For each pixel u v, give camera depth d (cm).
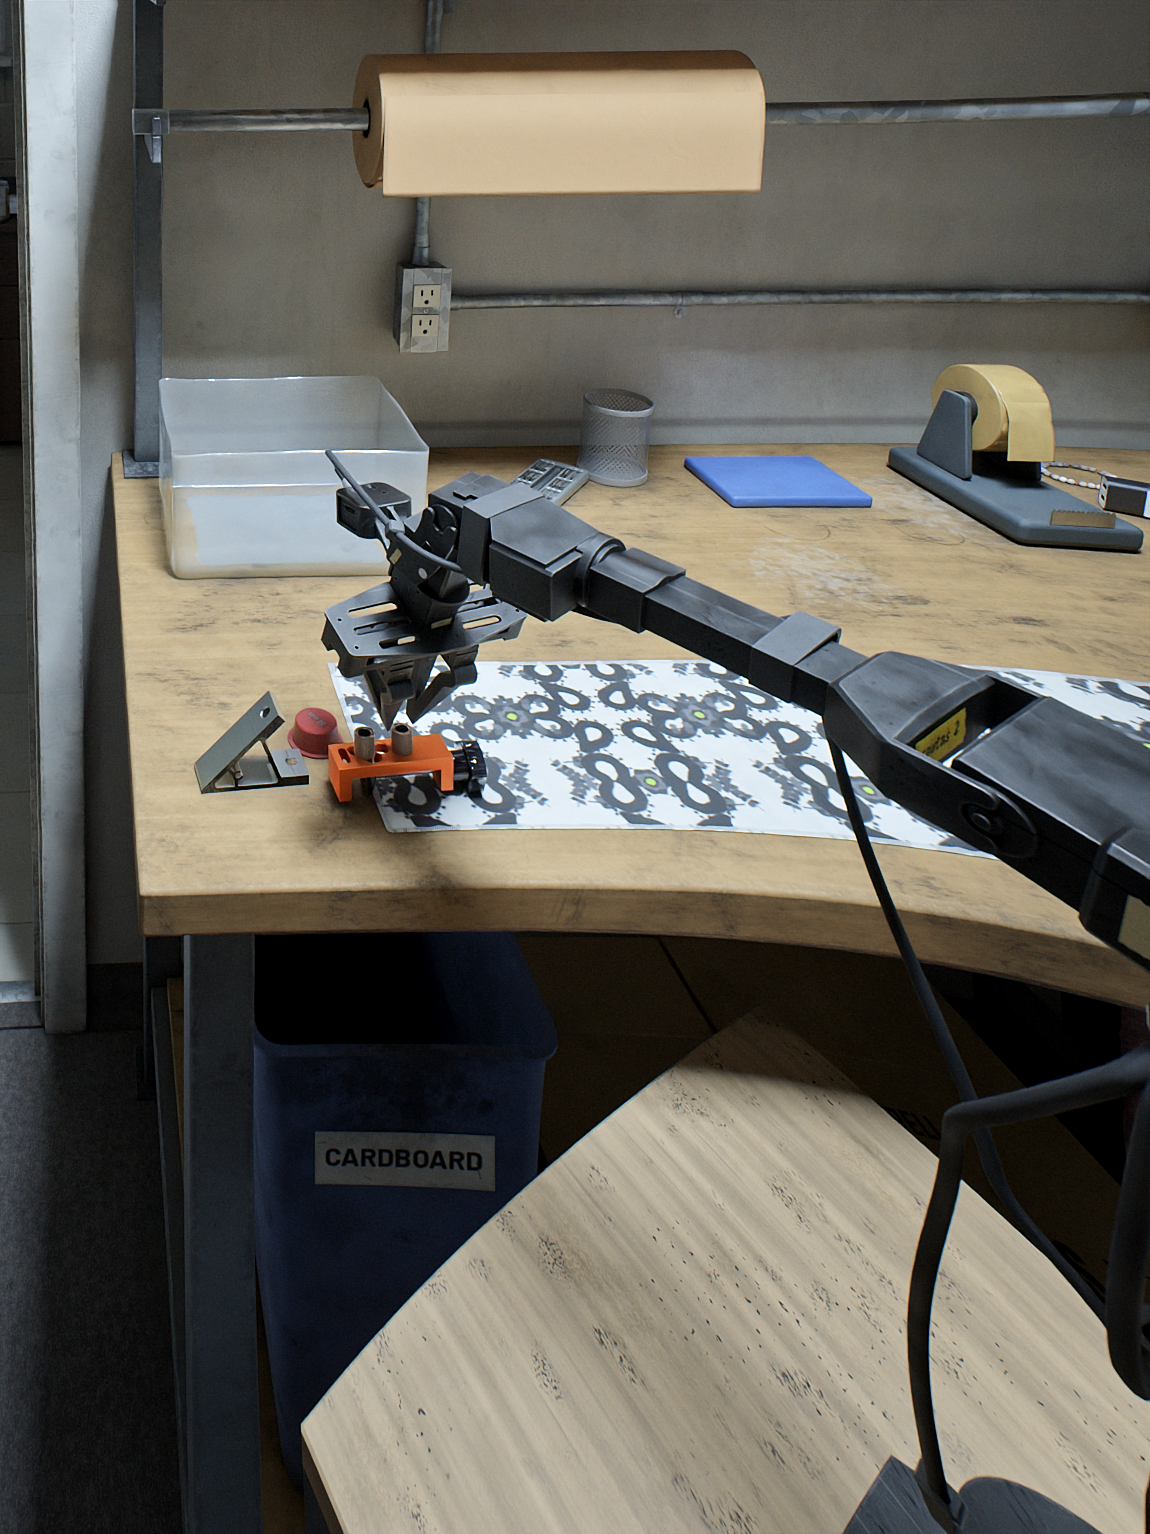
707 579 126.2
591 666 110.8
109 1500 138.1
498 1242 81.3
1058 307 158.8
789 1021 153.4
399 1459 73.4
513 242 154.0
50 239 150.0
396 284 153.8
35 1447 140.8
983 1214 88.3
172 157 149.6
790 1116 90.5
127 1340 146.8
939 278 157.4
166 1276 151.4
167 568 127.9
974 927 87.0
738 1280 81.9
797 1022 153.4
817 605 121.8
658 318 157.2
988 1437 79.7
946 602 123.4
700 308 157.1
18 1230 155.4
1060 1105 55.0
